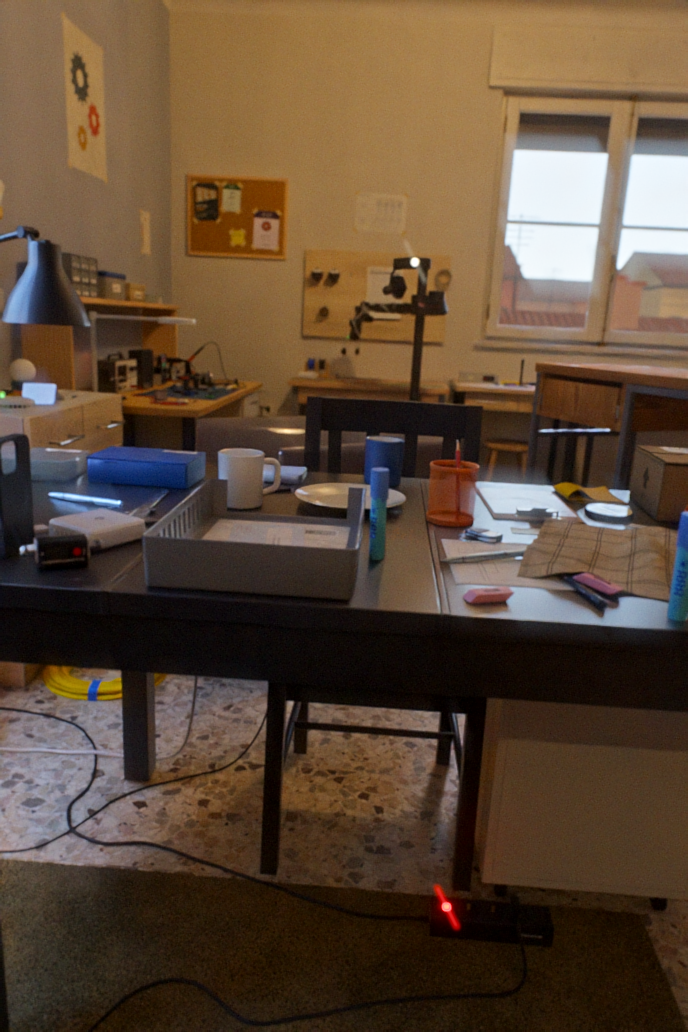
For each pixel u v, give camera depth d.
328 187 4.452
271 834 1.517
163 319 2.704
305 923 1.405
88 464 1.434
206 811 1.725
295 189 4.466
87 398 2.534
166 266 4.513
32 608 0.904
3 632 0.921
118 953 1.318
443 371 4.677
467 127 4.328
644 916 1.480
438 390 4.197
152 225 4.211
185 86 4.363
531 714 1.368
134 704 1.755
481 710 1.429
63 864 1.520
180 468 1.419
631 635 0.867
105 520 1.075
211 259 4.594
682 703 0.891
